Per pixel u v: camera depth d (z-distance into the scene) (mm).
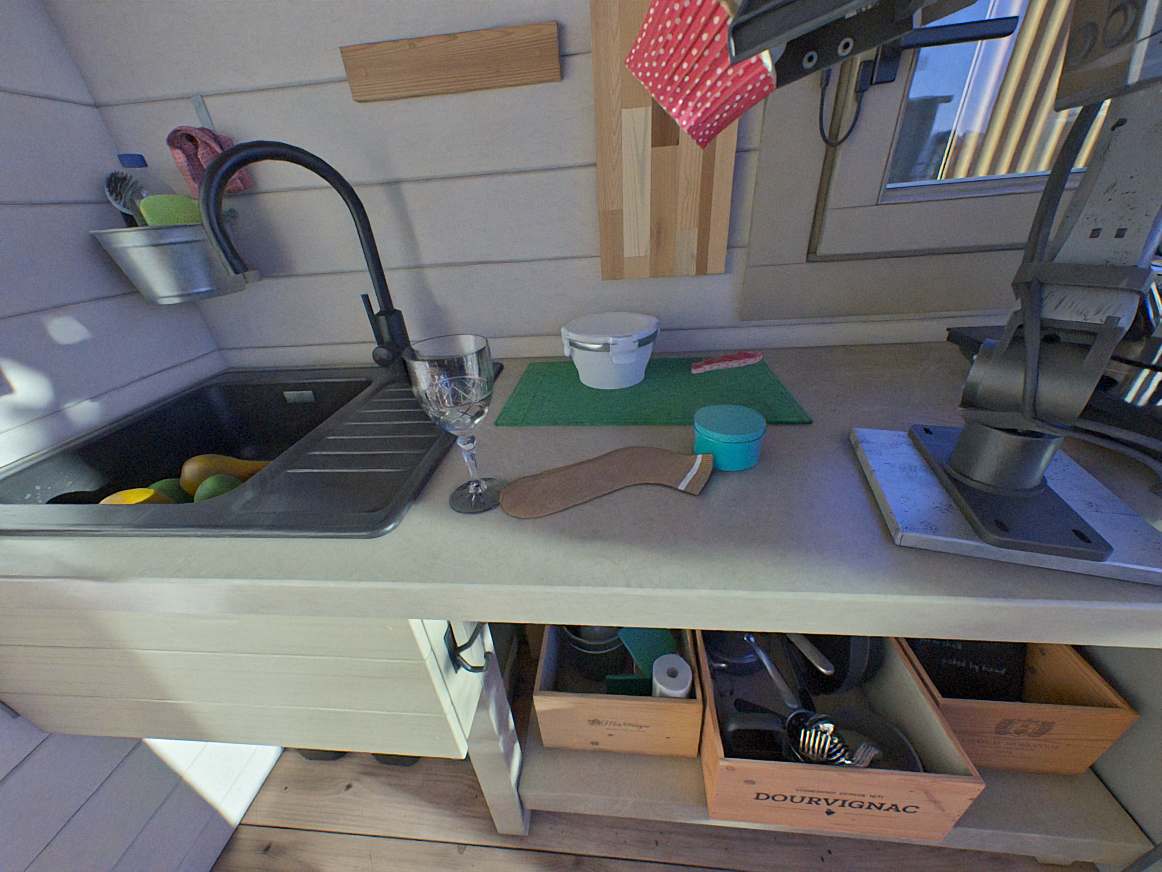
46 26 665
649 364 768
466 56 629
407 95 659
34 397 640
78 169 697
